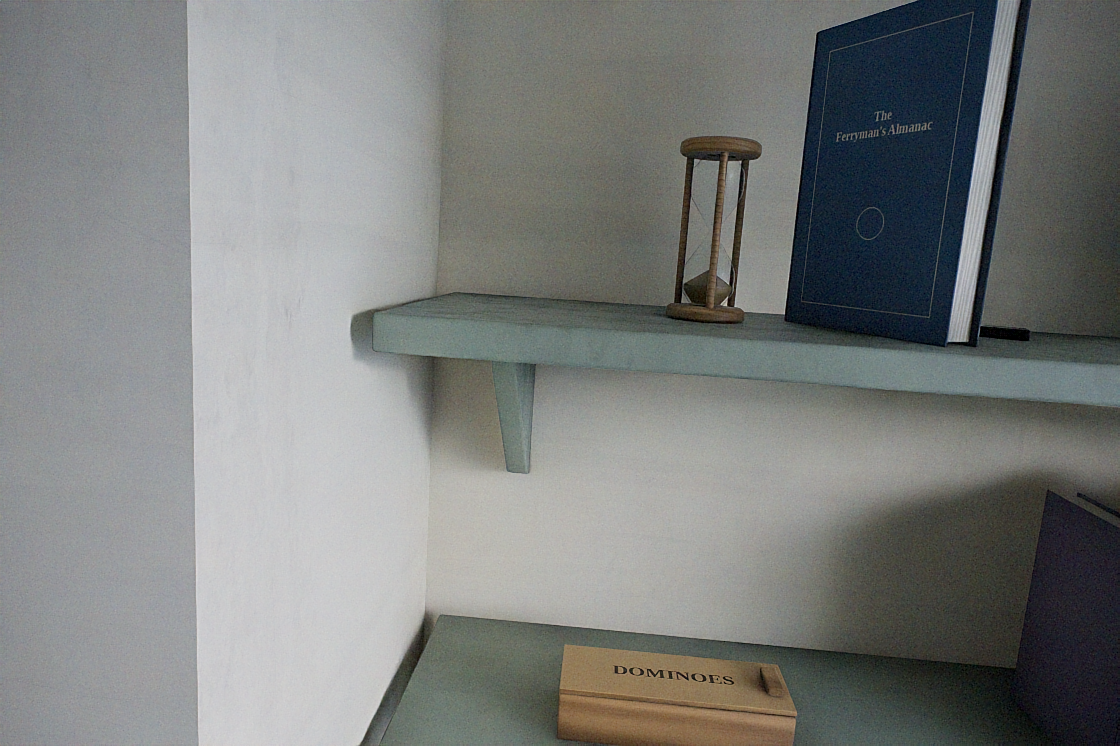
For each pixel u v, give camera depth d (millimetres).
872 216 495
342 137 414
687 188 536
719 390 668
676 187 643
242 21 297
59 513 293
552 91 638
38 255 277
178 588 294
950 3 442
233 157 298
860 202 504
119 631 299
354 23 419
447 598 718
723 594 698
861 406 662
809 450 671
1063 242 628
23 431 288
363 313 473
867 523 678
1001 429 656
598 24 627
